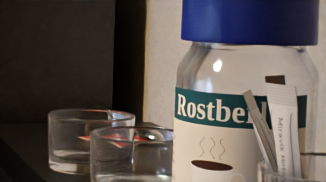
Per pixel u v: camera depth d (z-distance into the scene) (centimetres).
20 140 87.6
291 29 40.9
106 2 104.2
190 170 42.3
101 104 105.4
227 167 41.1
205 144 41.6
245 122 40.7
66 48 103.0
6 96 101.0
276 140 33.2
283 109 32.6
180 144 43.1
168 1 100.5
